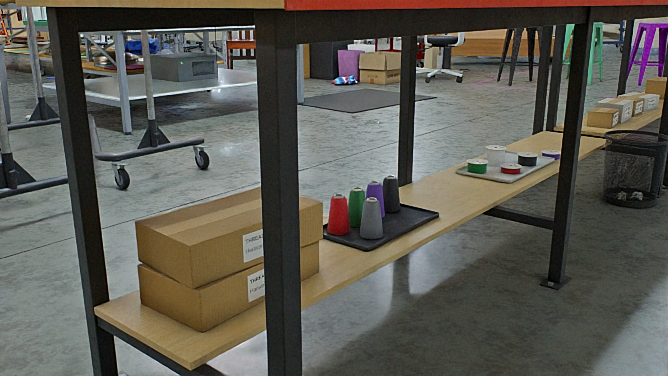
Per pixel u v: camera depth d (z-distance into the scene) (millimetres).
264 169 862
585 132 3084
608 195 2766
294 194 876
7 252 2151
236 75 5298
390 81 6547
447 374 1445
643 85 6432
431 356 1518
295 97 841
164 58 4902
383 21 975
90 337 1348
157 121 4511
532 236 2294
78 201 1243
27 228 2379
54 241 2250
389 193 1857
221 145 3755
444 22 1116
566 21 1565
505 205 2644
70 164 1230
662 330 1638
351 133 4094
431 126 4323
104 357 1351
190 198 2741
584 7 1644
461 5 1018
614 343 1575
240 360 1502
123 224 2421
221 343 1165
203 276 1195
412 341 1585
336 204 1671
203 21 1399
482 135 4030
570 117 1759
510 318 1700
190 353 1132
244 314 1273
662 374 1444
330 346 1563
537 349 1548
